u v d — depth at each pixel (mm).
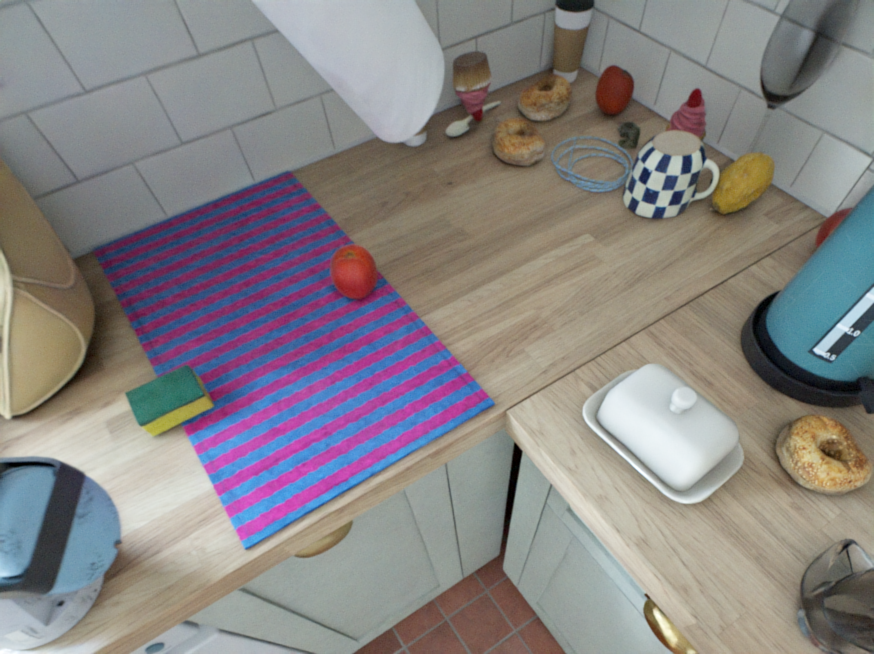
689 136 594
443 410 507
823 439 456
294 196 674
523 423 503
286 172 699
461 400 513
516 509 811
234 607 577
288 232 640
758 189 592
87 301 536
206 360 546
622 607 638
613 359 537
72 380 544
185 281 604
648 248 615
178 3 514
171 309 583
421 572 965
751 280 585
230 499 468
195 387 499
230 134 631
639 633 638
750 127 653
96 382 541
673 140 593
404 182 688
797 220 631
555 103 724
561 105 730
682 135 597
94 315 554
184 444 502
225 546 451
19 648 407
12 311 427
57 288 474
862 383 466
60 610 405
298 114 658
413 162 709
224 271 610
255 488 472
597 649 893
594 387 521
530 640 1288
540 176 686
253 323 569
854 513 449
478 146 722
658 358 536
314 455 487
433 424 500
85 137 553
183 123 594
